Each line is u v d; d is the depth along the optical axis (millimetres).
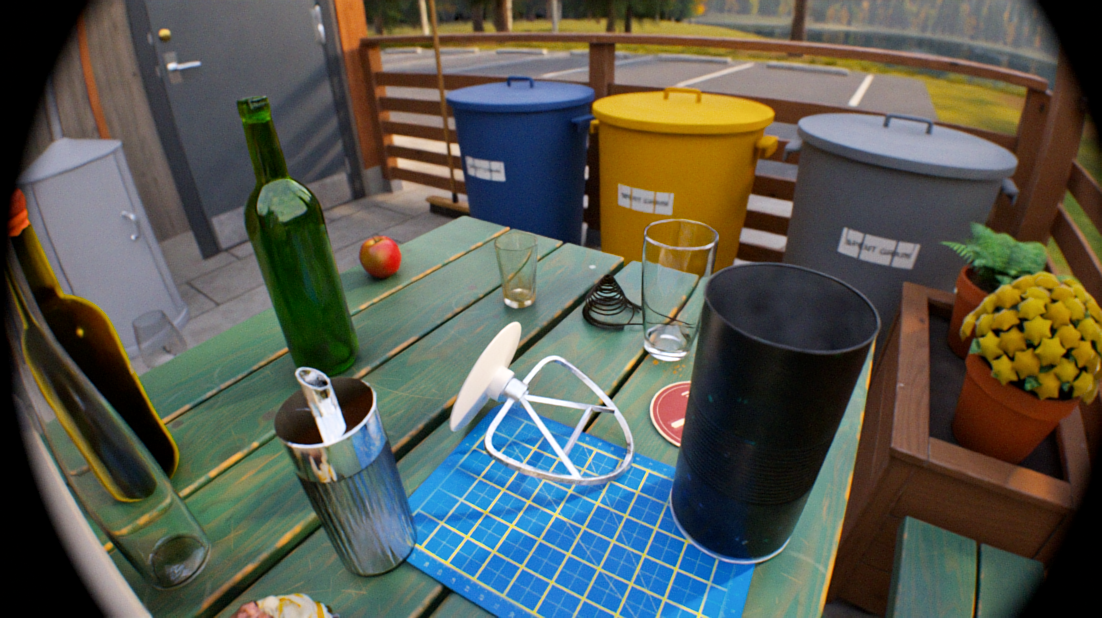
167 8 2002
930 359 1013
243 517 381
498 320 634
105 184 1540
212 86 2307
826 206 1336
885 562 861
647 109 1526
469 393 412
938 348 1042
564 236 2136
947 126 1526
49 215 1411
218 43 2263
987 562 610
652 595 327
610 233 1791
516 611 320
